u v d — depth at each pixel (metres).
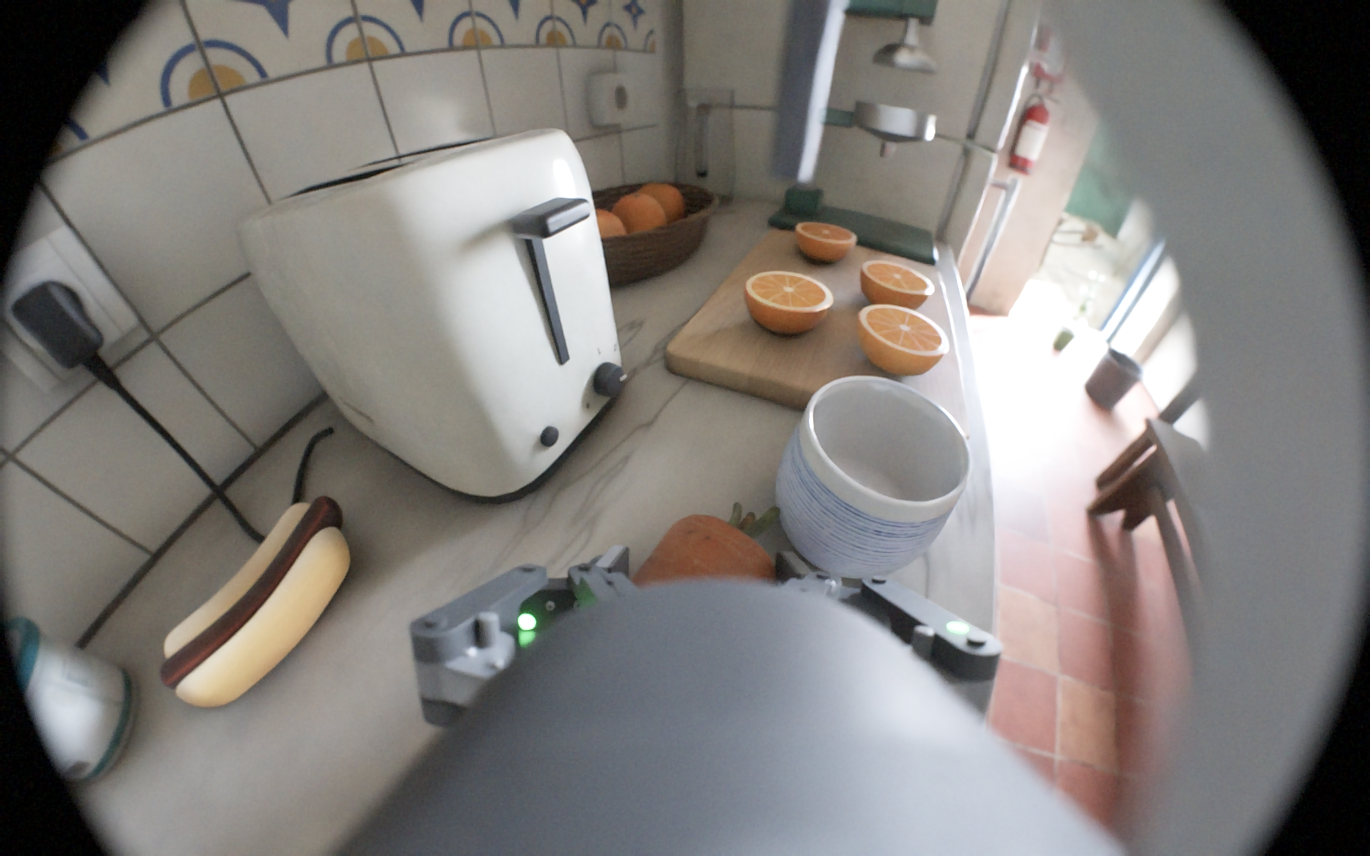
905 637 0.092
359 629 0.181
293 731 0.138
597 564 0.139
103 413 0.143
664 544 0.166
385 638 0.180
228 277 0.206
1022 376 1.809
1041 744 0.736
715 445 0.273
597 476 0.256
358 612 0.188
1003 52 0.353
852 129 0.547
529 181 0.153
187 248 0.169
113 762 0.093
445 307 0.143
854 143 0.563
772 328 0.310
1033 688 0.839
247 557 0.204
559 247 0.184
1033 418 1.585
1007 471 1.373
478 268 0.147
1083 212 5.395
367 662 0.170
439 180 0.120
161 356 0.175
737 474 0.257
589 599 0.099
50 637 0.085
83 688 0.090
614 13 0.426
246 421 0.256
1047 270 3.101
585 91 0.465
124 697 0.114
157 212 0.140
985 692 0.066
